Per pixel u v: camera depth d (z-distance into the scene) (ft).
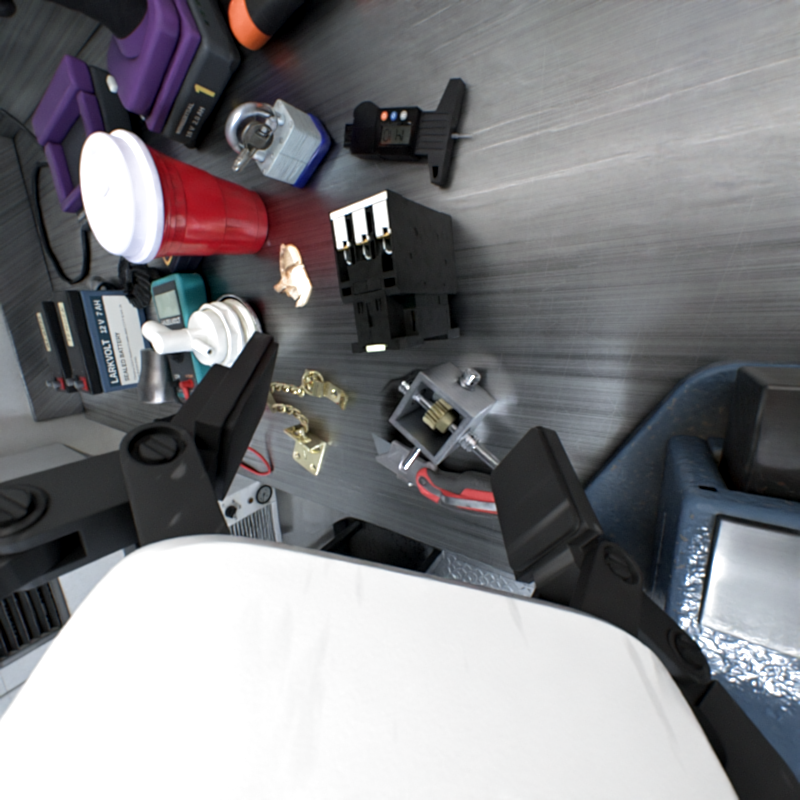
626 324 0.719
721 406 0.621
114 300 1.770
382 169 0.942
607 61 0.647
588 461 0.818
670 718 0.186
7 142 2.383
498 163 0.784
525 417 0.876
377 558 5.651
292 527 4.921
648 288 0.687
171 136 1.262
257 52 1.086
